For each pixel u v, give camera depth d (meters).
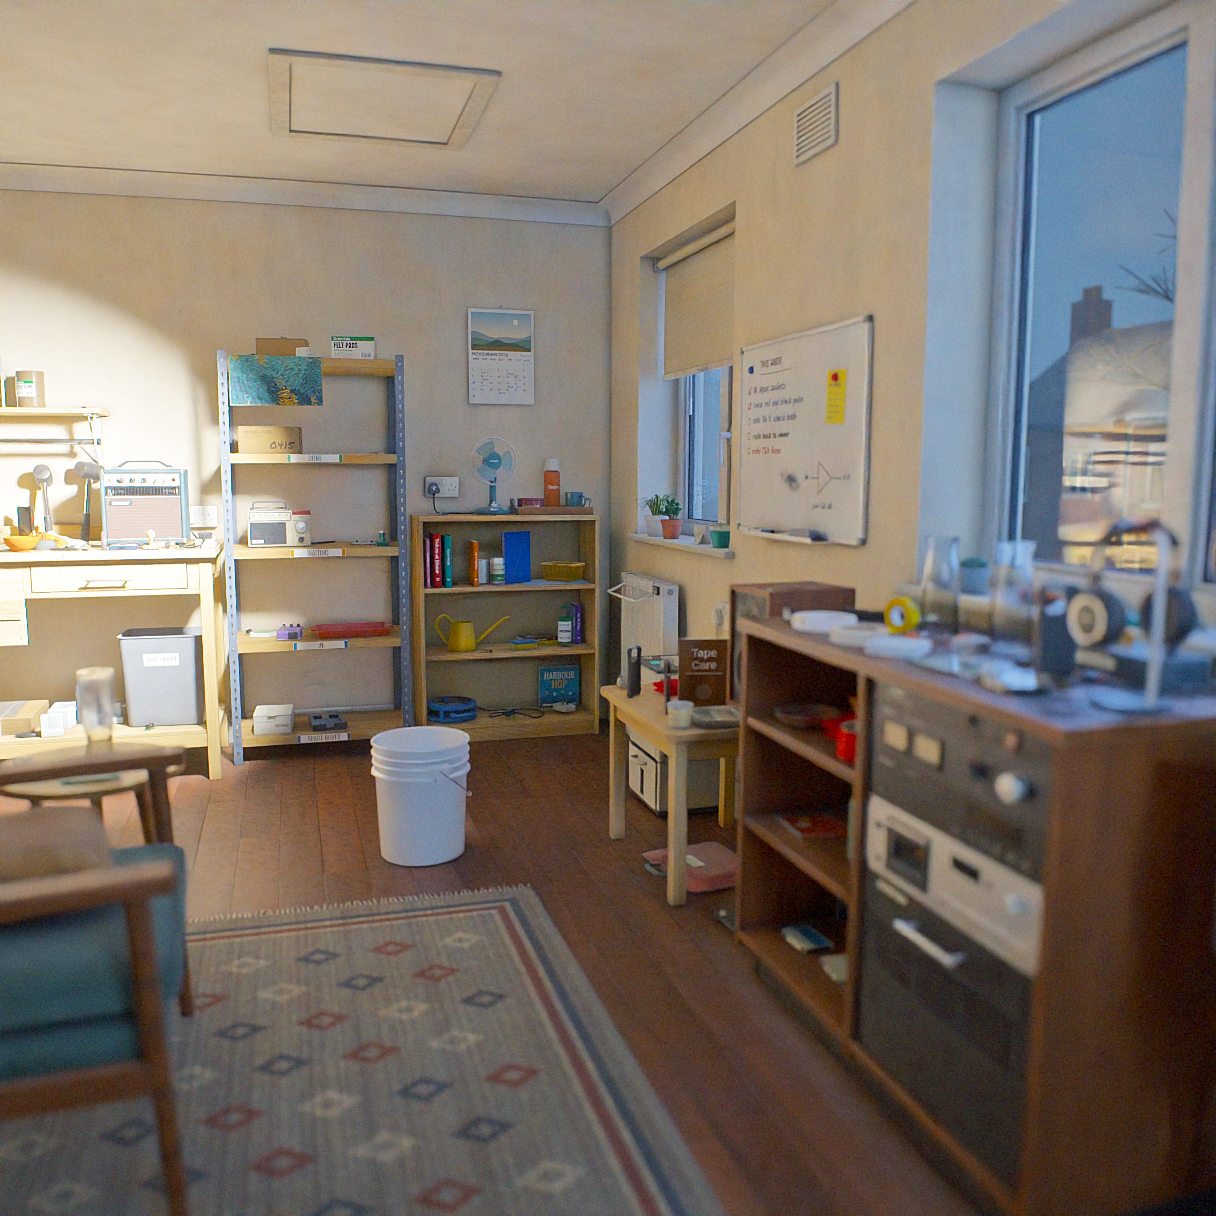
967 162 2.420
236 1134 1.839
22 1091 1.473
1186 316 1.935
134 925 1.494
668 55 2.973
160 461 4.044
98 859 1.725
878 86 2.591
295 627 4.327
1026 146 2.378
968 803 1.601
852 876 1.924
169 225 4.229
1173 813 1.451
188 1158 1.769
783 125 3.093
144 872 1.499
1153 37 1.971
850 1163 1.778
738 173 3.413
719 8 2.660
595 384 4.836
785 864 2.454
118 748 2.487
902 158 2.506
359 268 4.468
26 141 3.703
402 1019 2.246
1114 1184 1.517
